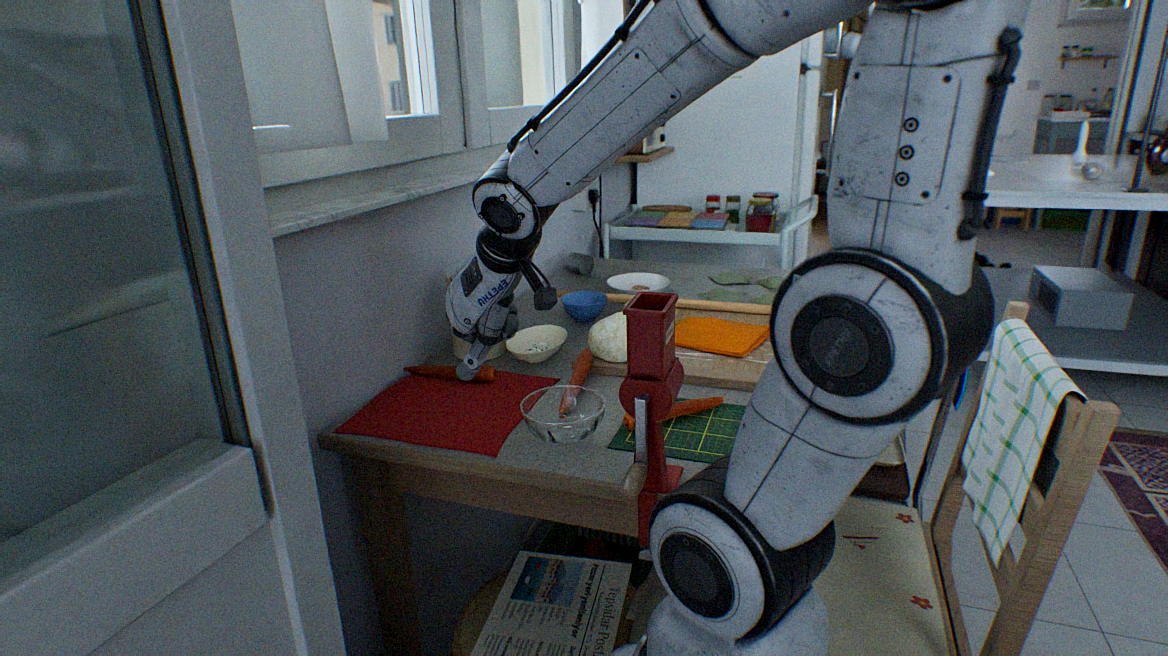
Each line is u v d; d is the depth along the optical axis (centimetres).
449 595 143.1
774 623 55.1
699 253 244.4
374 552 106.2
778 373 47.1
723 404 102.6
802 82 217.2
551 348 117.9
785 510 49.5
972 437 109.5
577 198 193.3
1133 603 161.6
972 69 35.3
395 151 114.8
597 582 110.0
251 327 62.0
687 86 49.5
